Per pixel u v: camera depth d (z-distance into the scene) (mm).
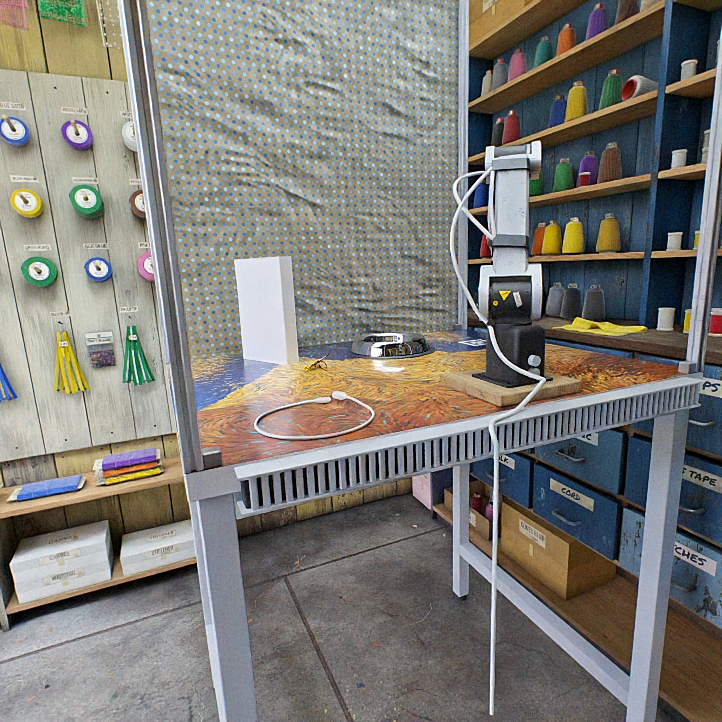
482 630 1458
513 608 1544
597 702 1208
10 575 1611
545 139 1507
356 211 1244
